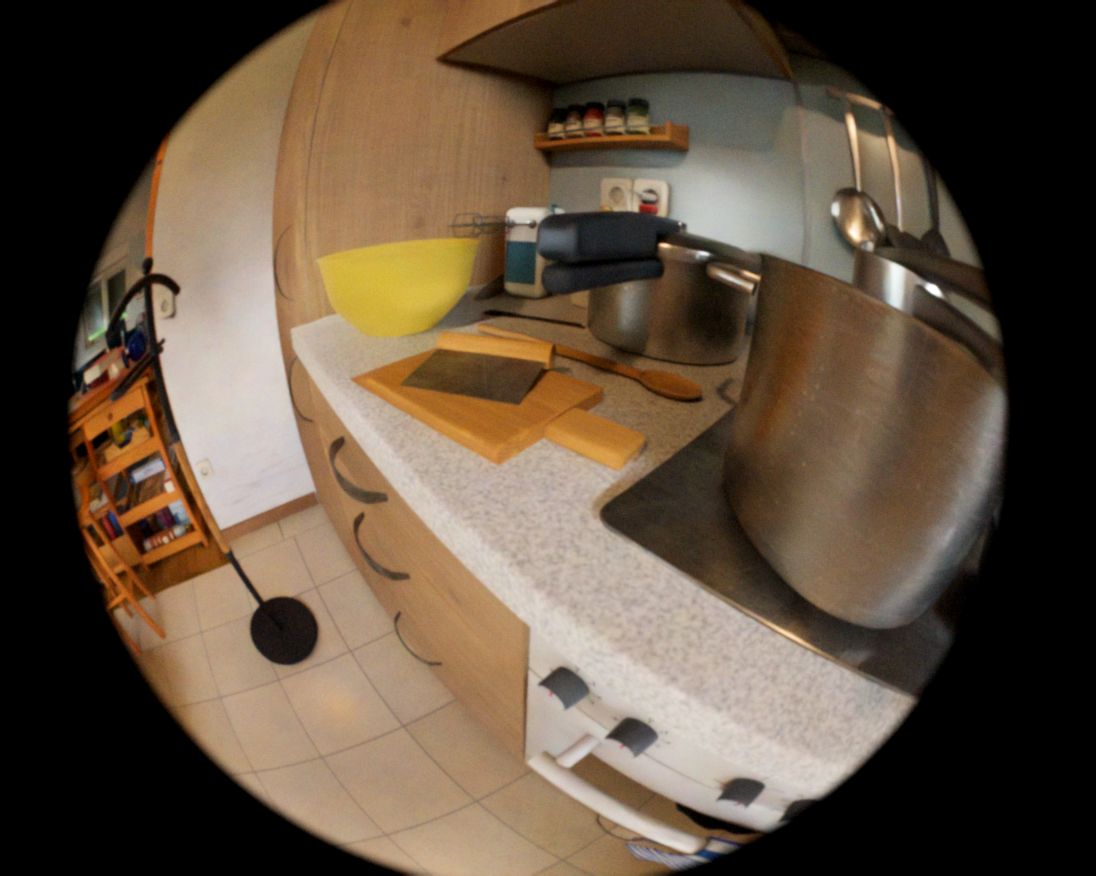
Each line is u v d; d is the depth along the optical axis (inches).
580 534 8.30
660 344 17.24
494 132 26.18
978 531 2.41
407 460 10.37
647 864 11.39
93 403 18.70
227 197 28.91
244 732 18.93
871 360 3.88
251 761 15.39
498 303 26.54
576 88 25.27
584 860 13.34
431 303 18.36
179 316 30.81
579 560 7.64
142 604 25.52
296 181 18.36
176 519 40.40
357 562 39.22
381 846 11.91
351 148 19.39
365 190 22.03
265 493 50.40
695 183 22.77
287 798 13.08
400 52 16.16
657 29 11.67
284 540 49.48
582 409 12.88
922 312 4.30
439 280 17.76
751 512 7.04
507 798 21.70
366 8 10.38
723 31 9.15
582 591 6.94
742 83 15.04
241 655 29.30
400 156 22.34
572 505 9.12
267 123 26.54
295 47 19.28
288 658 31.39
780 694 4.30
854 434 4.40
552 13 11.34
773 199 18.91
